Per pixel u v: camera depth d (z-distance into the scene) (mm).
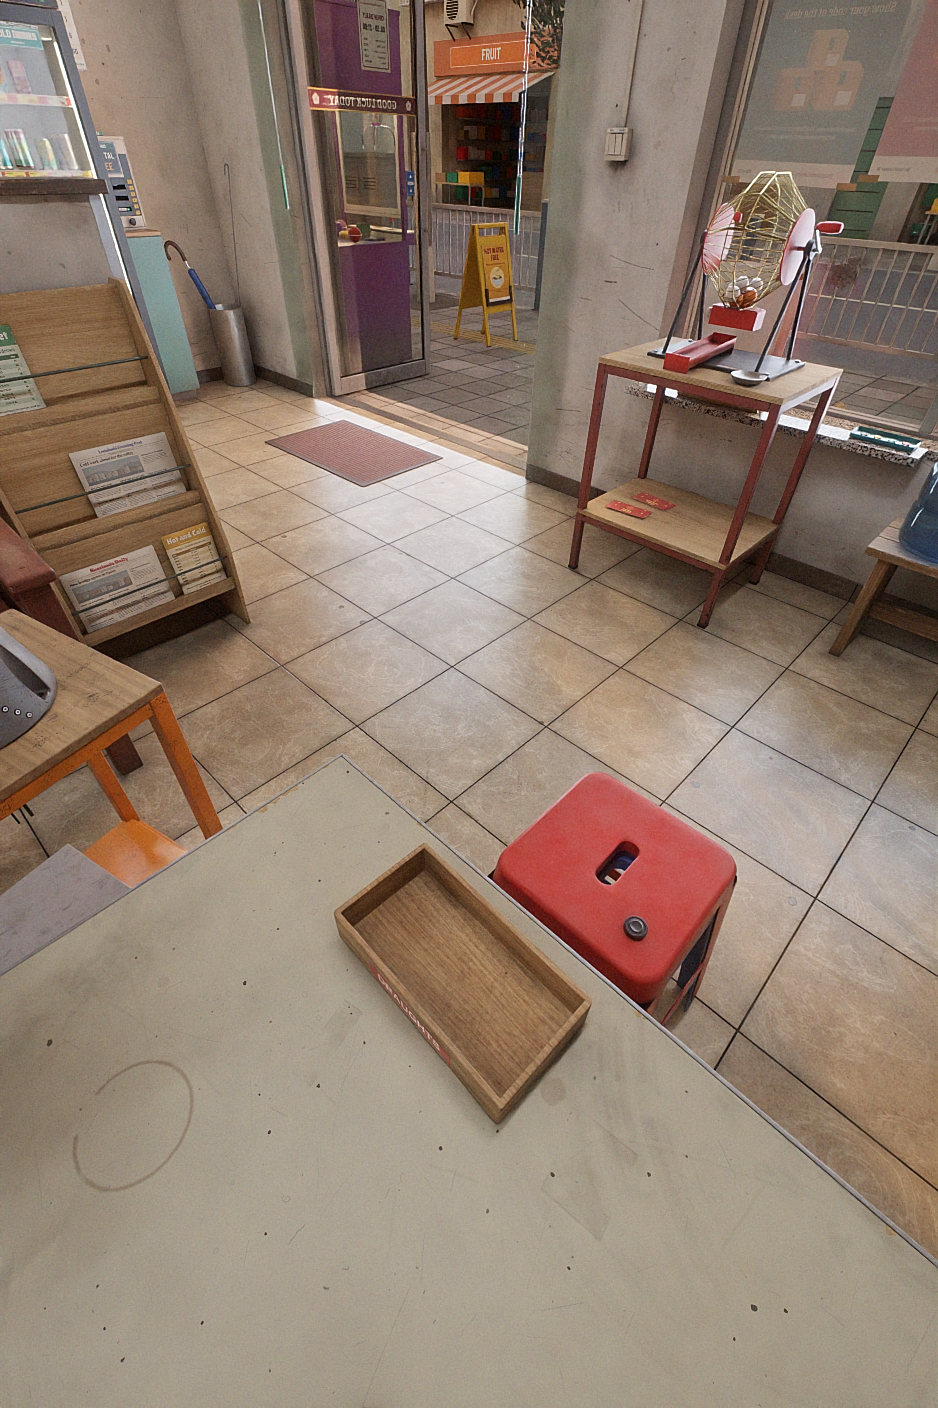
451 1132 435
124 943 533
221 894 570
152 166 3591
